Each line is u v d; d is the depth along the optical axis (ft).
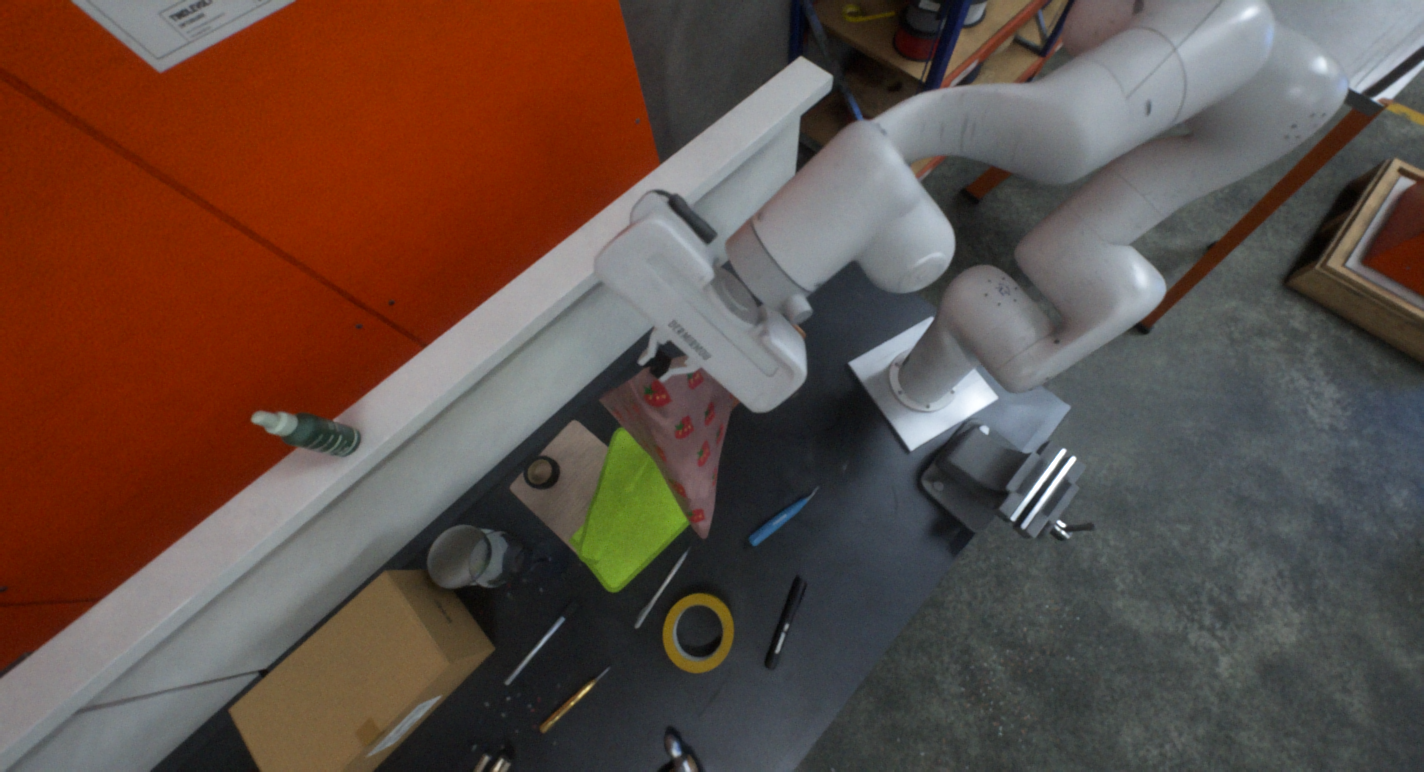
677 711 2.364
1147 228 1.688
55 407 1.825
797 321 1.202
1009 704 4.815
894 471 2.754
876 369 2.944
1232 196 6.952
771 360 1.355
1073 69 1.164
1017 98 1.184
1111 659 4.930
